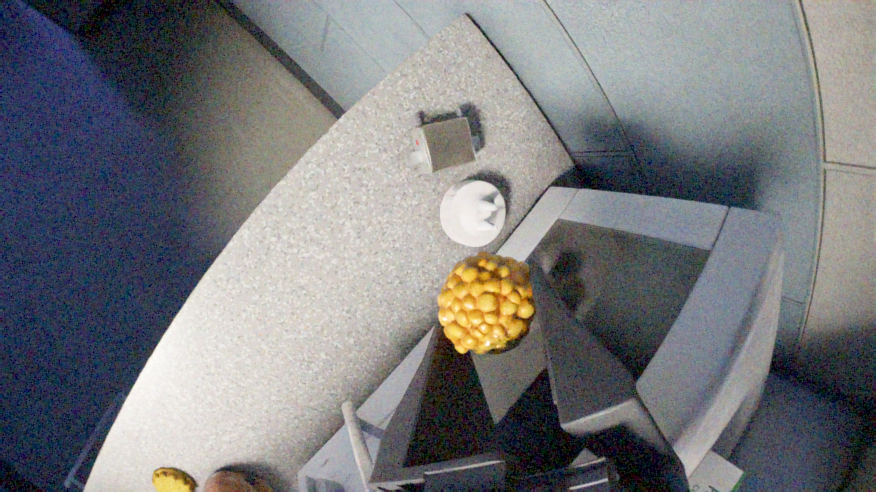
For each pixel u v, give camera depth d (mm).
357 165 300
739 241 157
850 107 83
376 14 419
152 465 273
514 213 375
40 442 790
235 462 313
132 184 876
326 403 340
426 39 402
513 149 356
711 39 147
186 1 785
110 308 914
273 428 323
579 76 280
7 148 591
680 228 202
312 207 293
